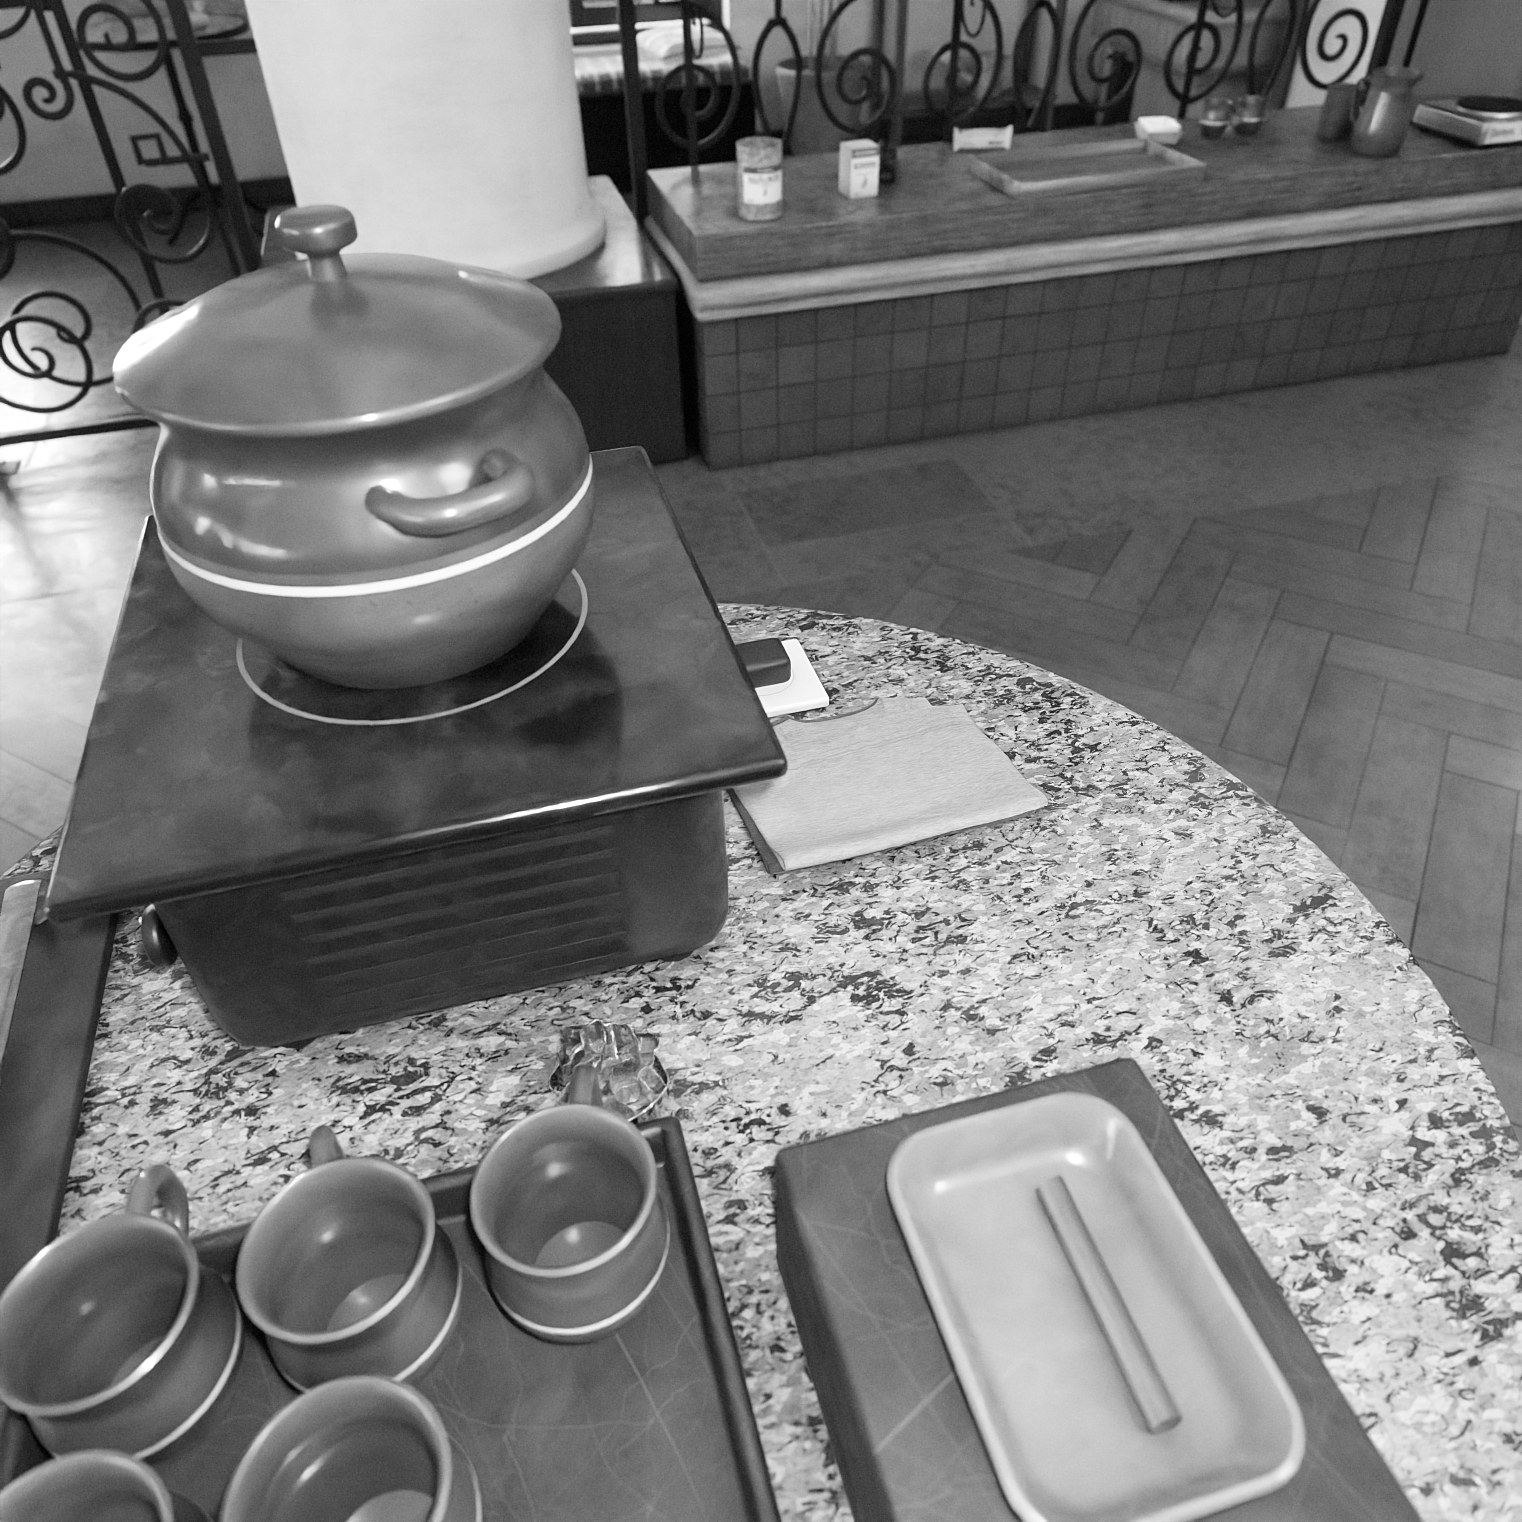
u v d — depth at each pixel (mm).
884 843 746
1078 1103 470
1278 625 2509
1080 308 3116
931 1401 412
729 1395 477
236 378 484
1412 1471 479
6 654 2543
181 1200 525
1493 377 3466
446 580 527
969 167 3081
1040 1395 405
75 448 3330
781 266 2810
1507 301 3480
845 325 2969
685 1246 550
